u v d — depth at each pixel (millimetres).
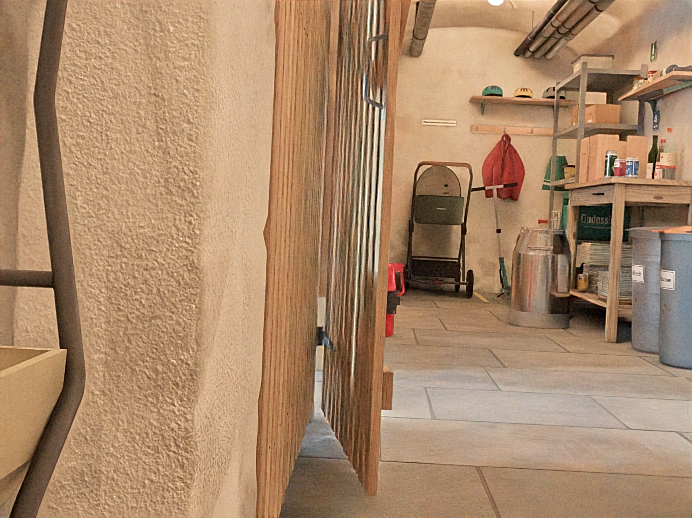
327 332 2704
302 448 2414
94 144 891
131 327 896
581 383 3611
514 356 4259
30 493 629
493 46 7949
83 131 891
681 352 4106
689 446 2637
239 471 1253
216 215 933
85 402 901
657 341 4549
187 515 910
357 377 2118
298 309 2004
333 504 1960
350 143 2373
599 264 5708
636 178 4890
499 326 5458
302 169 1964
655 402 3286
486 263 8029
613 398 3325
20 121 956
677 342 4118
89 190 894
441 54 7957
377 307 1918
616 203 4903
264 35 1271
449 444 2531
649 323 4568
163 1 881
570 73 7939
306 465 2252
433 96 7982
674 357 4133
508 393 3328
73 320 731
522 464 2357
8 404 604
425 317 5770
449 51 7956
